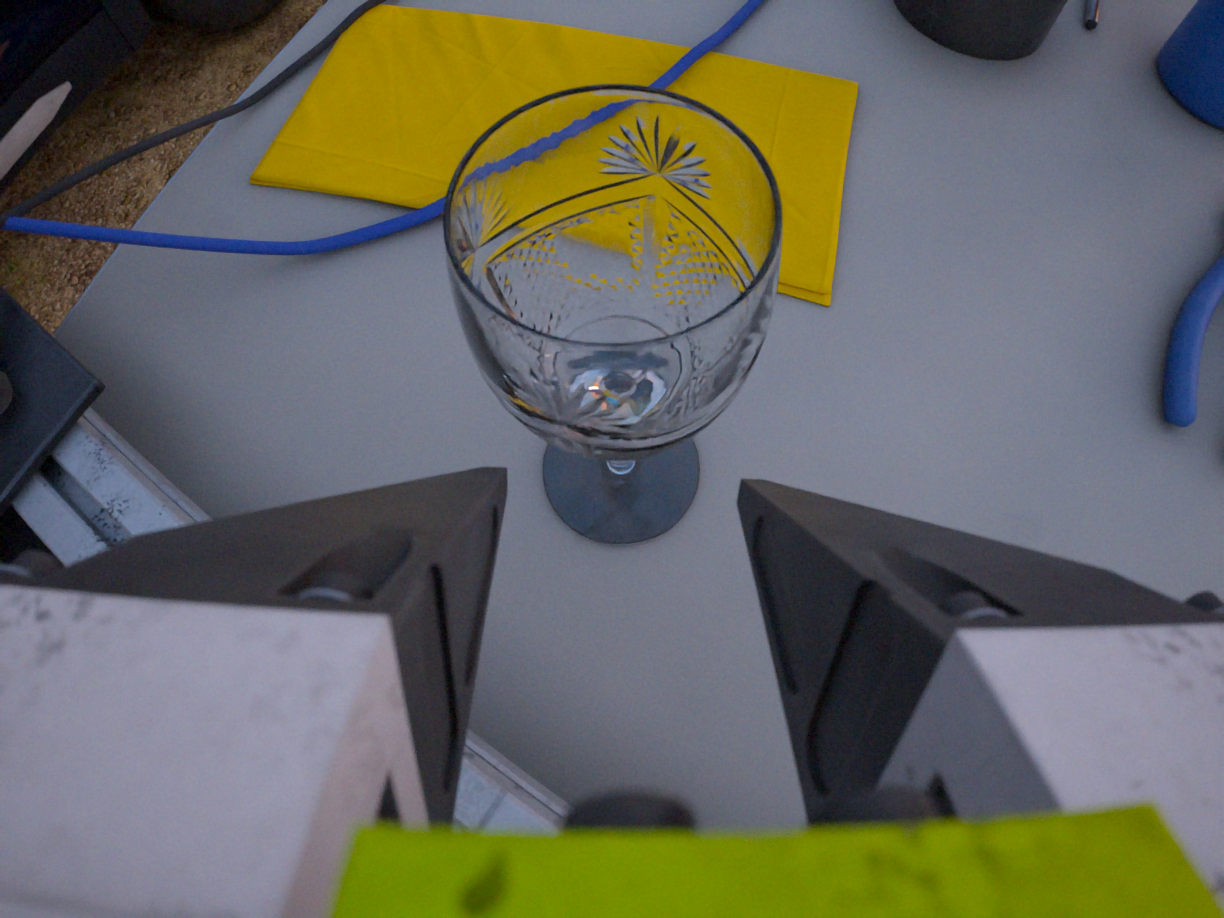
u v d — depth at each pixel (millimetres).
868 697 58
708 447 256
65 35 973
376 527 66
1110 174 304
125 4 1036
